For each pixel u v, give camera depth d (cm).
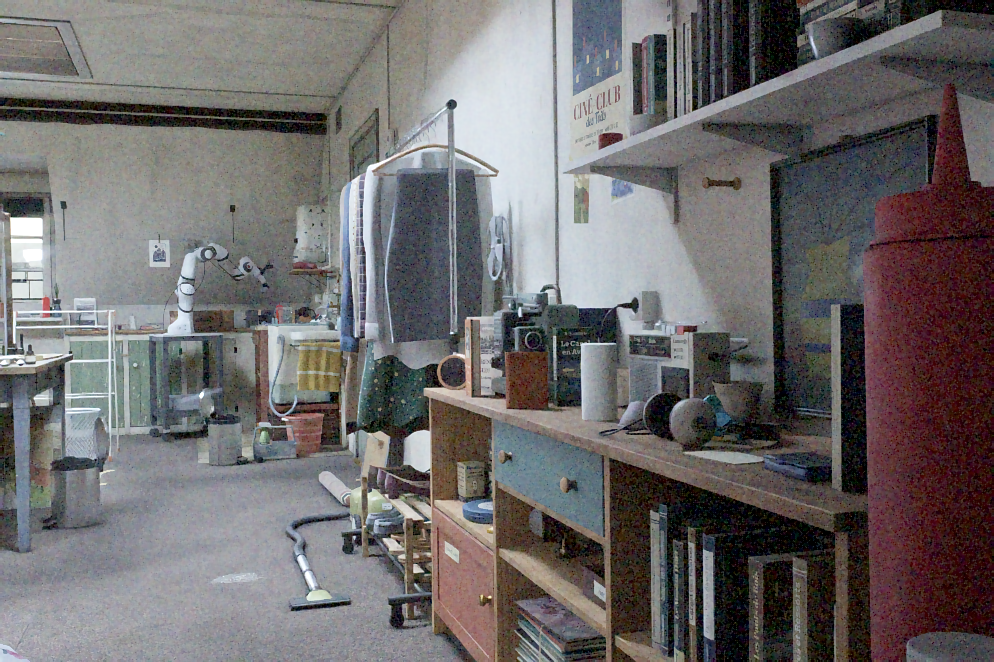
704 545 137.7
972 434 28.2
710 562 136.4
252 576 347.5
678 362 184.5
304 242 698.8
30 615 305.2
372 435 518.9
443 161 318.3
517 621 224.4
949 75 123.7
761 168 182.3
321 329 691.1
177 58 582.6
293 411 687.0
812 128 167.2
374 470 352.7
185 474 575.1
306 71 617.7
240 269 785.8
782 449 148.9
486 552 229.9
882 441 30.1
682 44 180.7
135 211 766.7
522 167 312.4
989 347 28.0
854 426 113.6
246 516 451.9
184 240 774.3
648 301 223.2
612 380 191.9
